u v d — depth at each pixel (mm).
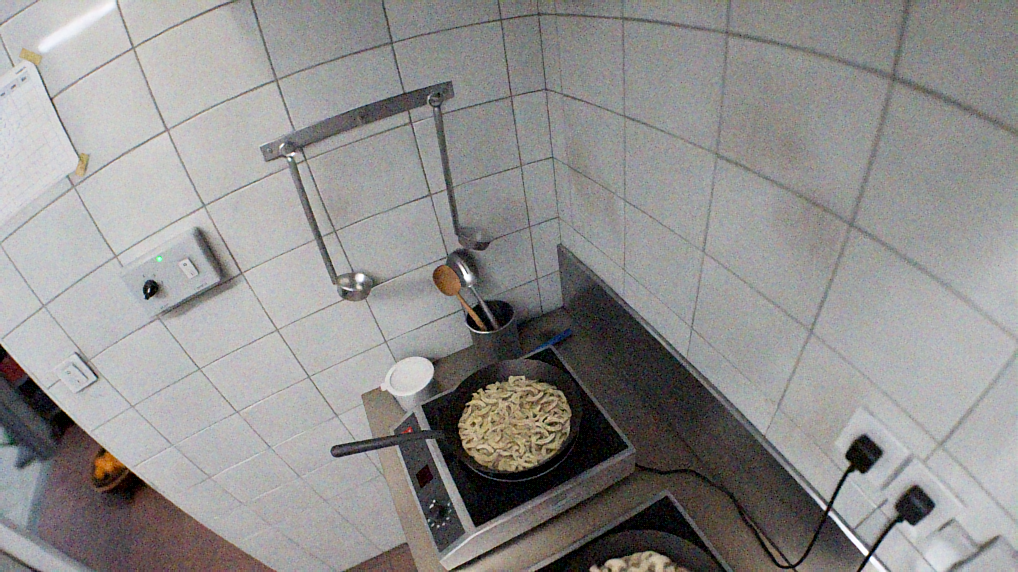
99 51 341
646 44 508
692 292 692
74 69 330
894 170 317
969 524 365
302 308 836
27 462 1896
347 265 834
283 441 1019
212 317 732
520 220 979
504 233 981
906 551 465
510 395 875
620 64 575
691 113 509
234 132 560
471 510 730
